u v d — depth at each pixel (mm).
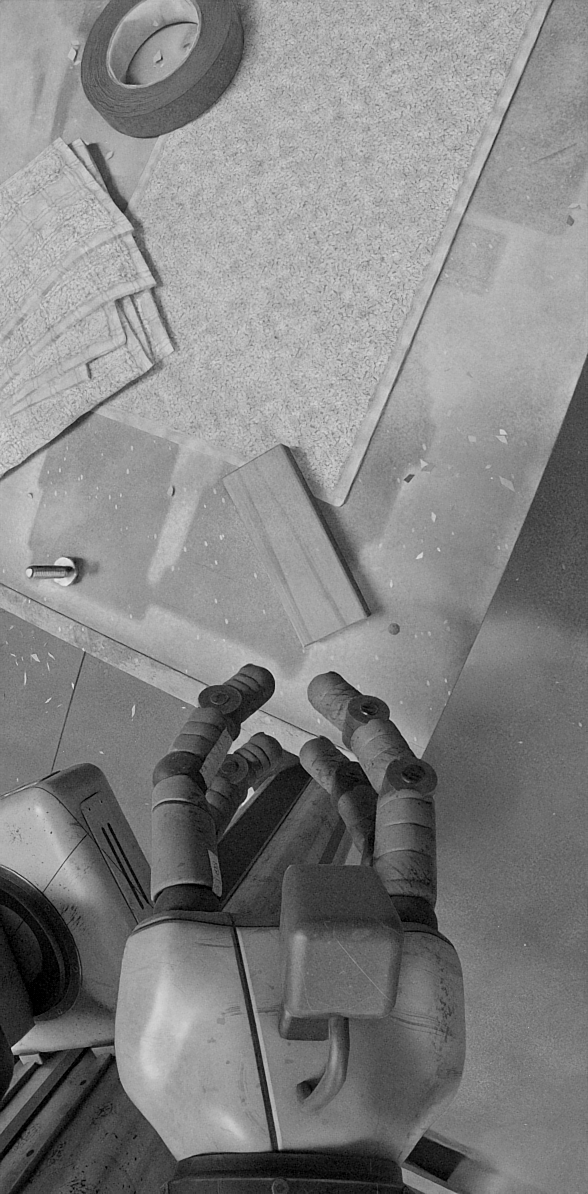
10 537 451
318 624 371
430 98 334
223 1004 124
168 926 138
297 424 380
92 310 384
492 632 1183
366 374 366
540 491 1133
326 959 83
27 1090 376
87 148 400
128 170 399
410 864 164
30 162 395
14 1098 370
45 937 389
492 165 334
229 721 212
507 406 349
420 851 169
